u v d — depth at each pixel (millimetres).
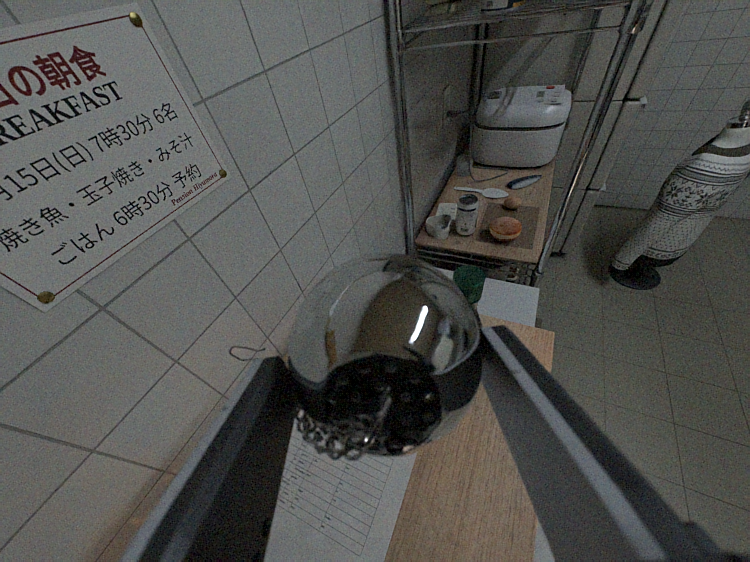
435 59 837
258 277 415
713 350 1298
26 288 213
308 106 428
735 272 1541
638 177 1851
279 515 345
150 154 263
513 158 1141
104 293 257
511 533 305
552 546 59
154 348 307
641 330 1409
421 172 949
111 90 230
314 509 344
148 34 243
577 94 1199
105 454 287
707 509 968
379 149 655
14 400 221
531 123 1034
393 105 668
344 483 357
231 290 379
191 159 296
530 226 938
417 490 341
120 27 226
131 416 301
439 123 1003
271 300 450
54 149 210
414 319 66
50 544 263
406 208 852
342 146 526
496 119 1071
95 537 296
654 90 1546
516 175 1148
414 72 729
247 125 346
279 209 422
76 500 274
